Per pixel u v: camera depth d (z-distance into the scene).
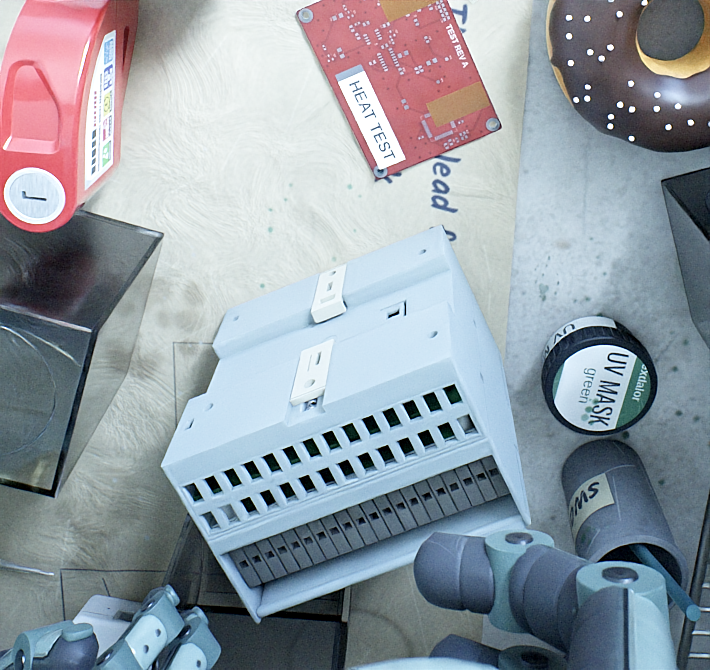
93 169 0.300
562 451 0.390
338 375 0.277
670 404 0.384
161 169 0.350
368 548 0.294
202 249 0.360
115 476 0.389
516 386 0.381
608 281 0.368
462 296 0.332
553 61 0.313
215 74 0.340
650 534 0.330
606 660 0.094
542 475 0.393
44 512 0.393
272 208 0.356
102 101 0.302
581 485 0.366
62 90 0.280
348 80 0.340
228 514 0.283
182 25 0.335
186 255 0.361
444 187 0.354
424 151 0.348
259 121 0.346
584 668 0.095
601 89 0.304
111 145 0.317
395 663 0.073
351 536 0.283
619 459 0.374
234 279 0.364
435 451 0.269
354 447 0.269
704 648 0.421
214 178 0.352
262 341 0.338
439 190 0.354
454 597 0.137
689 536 0.403
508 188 0.354
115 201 0.354
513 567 0.133
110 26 0.301
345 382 0.272
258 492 0.272
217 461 0.269
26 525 0.395
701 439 0.390
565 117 0.348
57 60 0.282
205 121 0.345
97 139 0.301
